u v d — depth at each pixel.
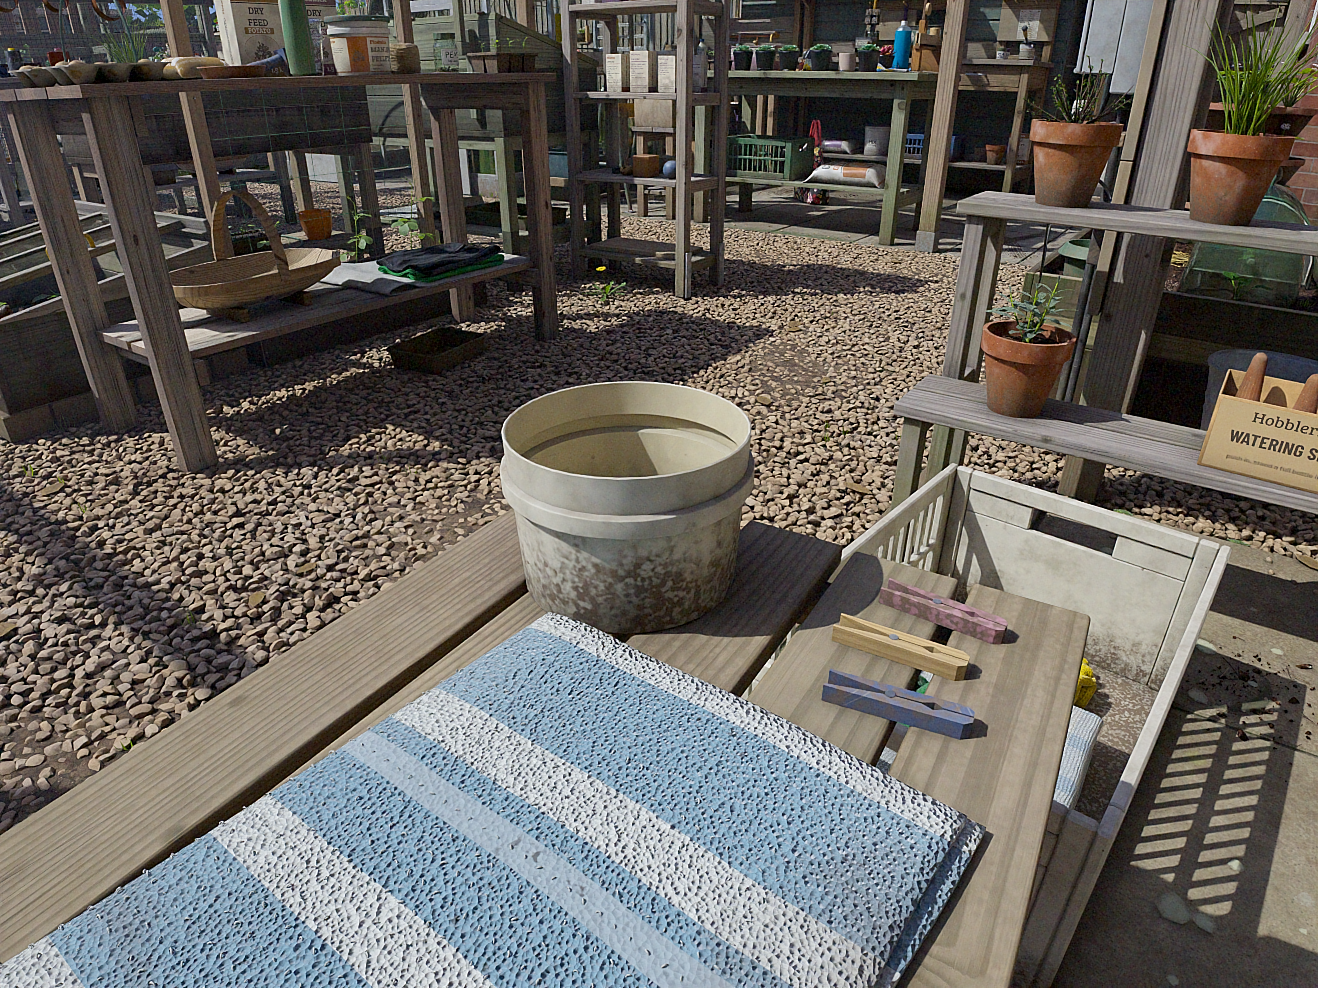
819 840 0.317
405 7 2.471
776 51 4.250
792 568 0.513
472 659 0.432
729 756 0.356
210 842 0.316
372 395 2.068
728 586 0.483
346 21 1.819
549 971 0.270
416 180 2.713
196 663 1.113
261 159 8.263
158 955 0.270
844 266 3.410
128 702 1.038
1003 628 0.440
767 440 1.820
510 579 0.500
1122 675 1.077
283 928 0.282
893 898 0.293
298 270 1.804
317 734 0.382
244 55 1.813
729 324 2.630
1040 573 1.105
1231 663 1.116
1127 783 0.620
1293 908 0.773
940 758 0.369
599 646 0.424
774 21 5.906
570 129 2.917
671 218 4.474
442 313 2.701
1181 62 1.196
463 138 2.852
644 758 0.356
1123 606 1.043
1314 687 1.062
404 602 0.478
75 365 1.850
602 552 0.424
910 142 5.605
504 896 0.296
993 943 0.288
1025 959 0.670
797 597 0.484
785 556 0.525
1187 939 0.750
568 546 0.429
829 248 3.784
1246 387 1.045
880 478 1.630
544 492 0.419
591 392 0.521
